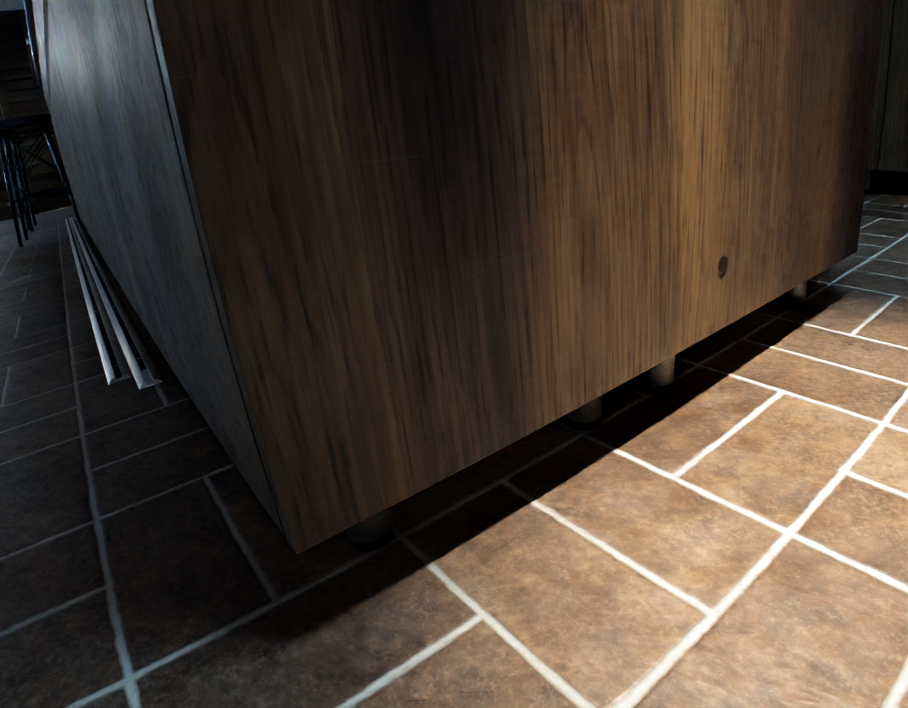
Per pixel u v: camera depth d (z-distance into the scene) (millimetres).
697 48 538
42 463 746
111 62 427
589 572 489
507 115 417
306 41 314
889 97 1853
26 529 606
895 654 370
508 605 464
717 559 484
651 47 495
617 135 497
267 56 303
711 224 633
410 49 355
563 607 456
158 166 372
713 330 699
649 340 612
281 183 329
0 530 606
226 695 400
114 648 445
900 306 978
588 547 518
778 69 647
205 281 349
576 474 625
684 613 435
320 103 329
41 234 3642
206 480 678
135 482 685
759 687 366
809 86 710
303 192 338
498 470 648
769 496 552
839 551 471
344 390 393
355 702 390
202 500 640
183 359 595
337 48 326
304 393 375
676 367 843
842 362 800
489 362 472
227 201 312
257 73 302
